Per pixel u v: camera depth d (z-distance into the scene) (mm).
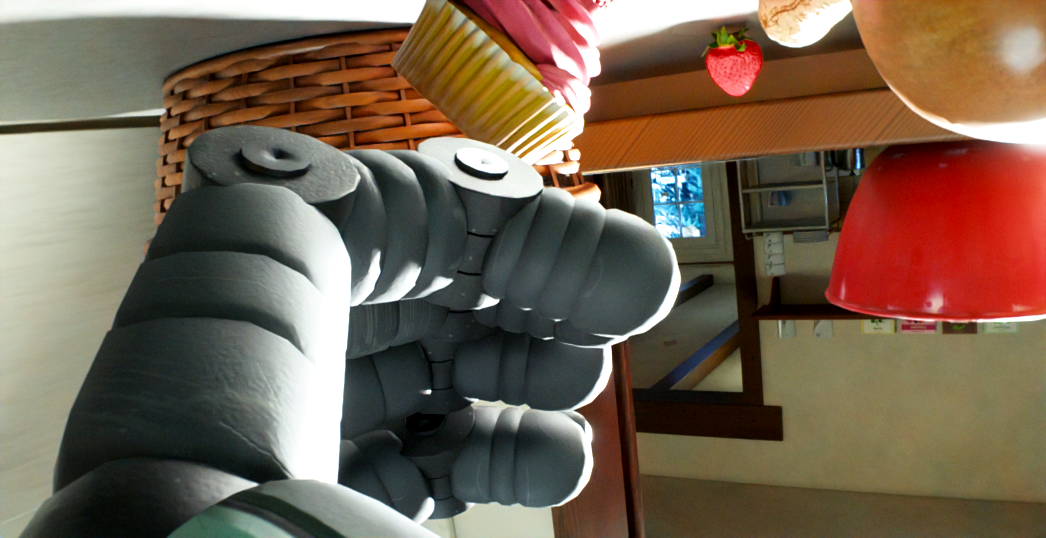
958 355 3162
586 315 75
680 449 3902
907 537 3001
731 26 455
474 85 233
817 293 3424
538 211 73
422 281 71
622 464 1033
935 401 3242
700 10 392
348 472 107
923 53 151
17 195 581
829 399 3480
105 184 648
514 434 112
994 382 3104
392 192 66
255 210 54
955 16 141
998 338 3067
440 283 72
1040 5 131
